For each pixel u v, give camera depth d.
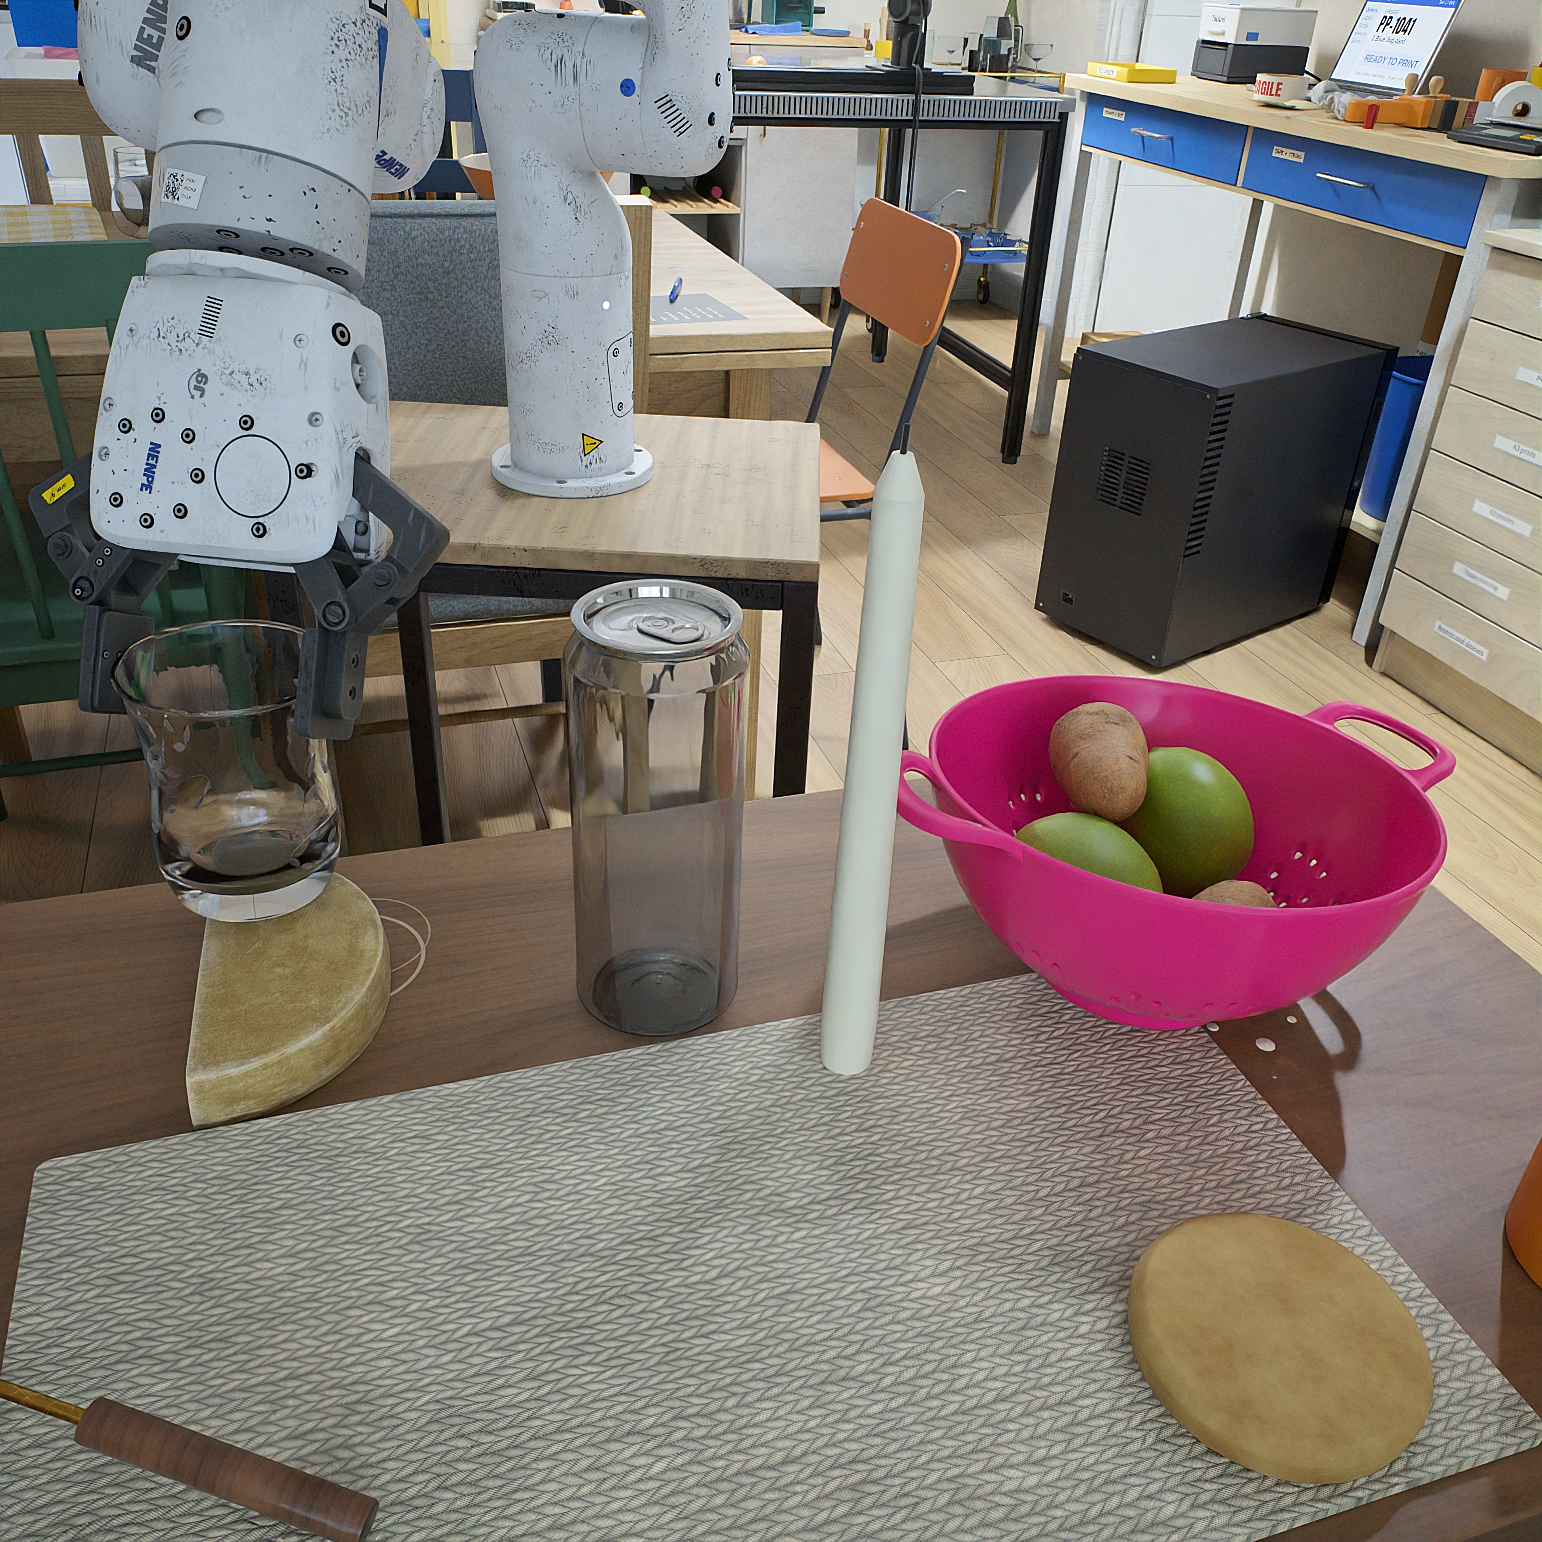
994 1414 0.406
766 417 1.761
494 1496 0.378
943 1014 0.557
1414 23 3.061
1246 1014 0.514
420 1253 0.446
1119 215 4.649
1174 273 4.815
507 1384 0.407
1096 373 2.498
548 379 0.994
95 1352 0.411
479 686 2.441
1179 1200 0.480
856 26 4.720
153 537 0.502
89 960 0.569
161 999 0.551
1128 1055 0.542
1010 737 0.624
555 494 1.022
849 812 0.467
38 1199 0.458
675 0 0.833
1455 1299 0.455
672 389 1.721
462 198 4.602
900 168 4.168
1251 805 0.624
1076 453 2.588
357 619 0.501
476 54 0.914
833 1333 0.427
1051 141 3.230
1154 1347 0.410
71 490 0.524
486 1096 0.507
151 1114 0.498
